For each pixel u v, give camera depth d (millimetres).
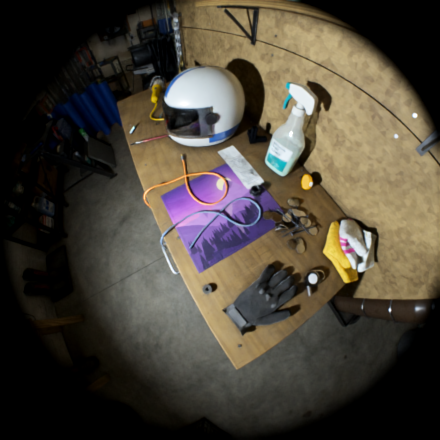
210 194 484
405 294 323
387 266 374
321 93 328
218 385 880
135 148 571
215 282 384
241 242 426
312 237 433
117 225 1382
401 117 193
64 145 1084
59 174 1509
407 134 199
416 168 212
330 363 916
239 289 378
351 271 385
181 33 653
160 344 999
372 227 387
